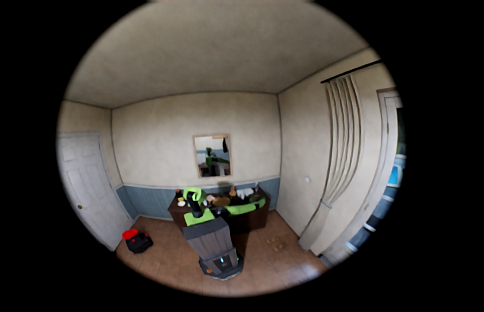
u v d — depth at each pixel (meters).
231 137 1.450
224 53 0.572
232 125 1.437
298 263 0.409
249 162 1.527
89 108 0.578
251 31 0.348
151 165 1.292
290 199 1.301
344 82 0.411
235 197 1.331
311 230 0.643
